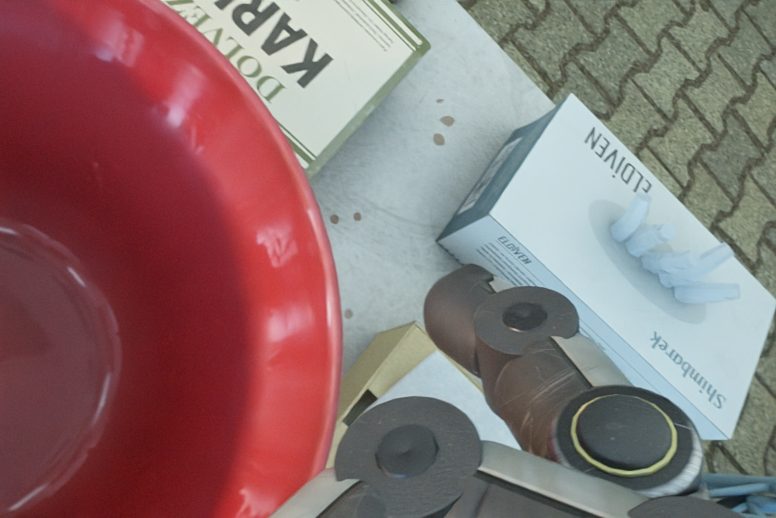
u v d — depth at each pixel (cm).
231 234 29.6
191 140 28.6
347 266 41.9
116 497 30.6
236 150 27.3
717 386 44.0
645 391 13.8
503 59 51.8
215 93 26.2
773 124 191.9
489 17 154.1
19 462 31.6
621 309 42.0
